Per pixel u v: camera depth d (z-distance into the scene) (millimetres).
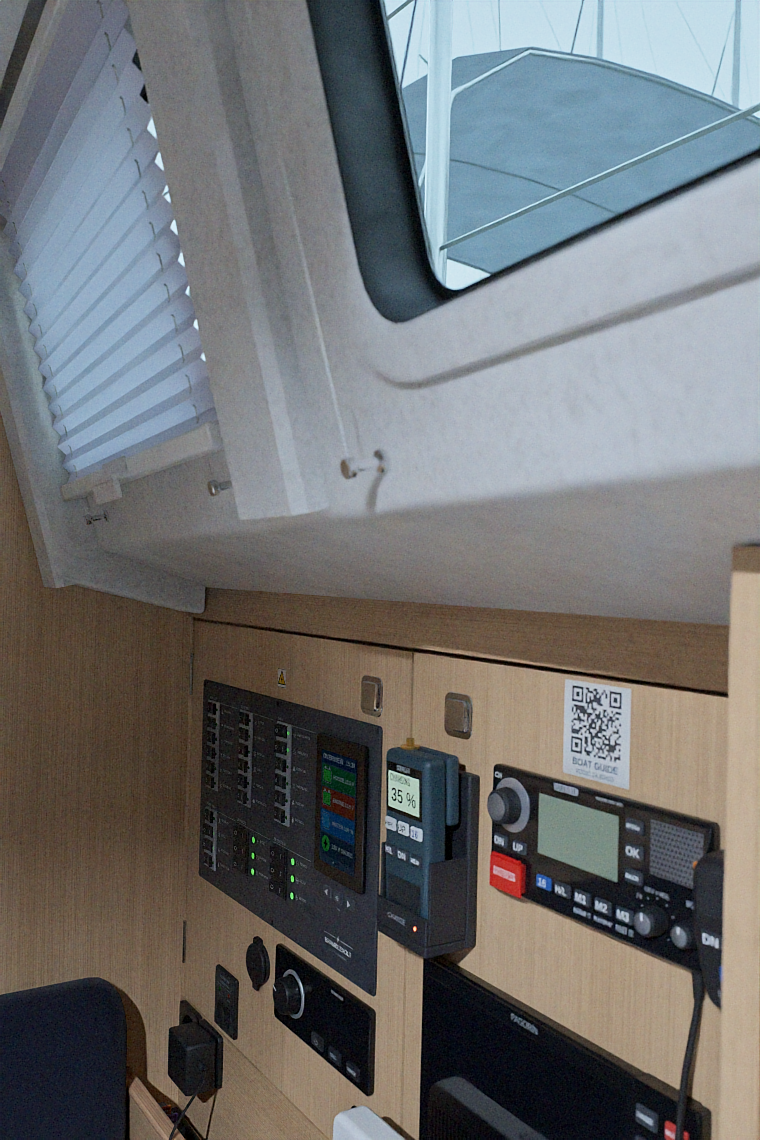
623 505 397
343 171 477
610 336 355
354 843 877
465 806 741
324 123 476
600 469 375
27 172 915
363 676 884
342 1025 888
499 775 709
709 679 567
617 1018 624
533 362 394
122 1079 1115
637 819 600
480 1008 718
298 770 977
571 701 664
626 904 606
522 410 407
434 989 765
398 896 753
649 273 323
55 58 759
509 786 698
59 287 896
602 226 385
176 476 810
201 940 1174
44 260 927
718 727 566
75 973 1155
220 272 579
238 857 1083
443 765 730
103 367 840
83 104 720
